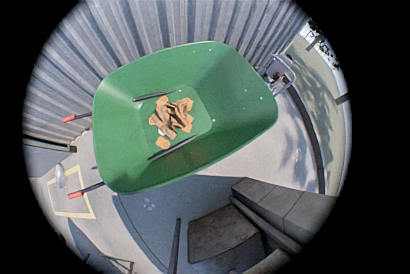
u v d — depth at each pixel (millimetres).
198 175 792
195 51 479
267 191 405
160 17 338
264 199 362
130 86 494
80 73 361
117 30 297
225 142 360
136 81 489
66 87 344
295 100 1008
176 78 580
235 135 379
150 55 414
